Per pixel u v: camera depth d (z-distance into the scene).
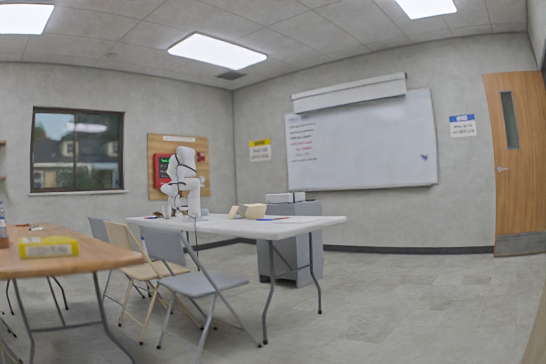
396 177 4.115
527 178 2.766
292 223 2.126
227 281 1.842
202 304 2.701
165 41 3.604
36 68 3.233
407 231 4.022
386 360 1.514
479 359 1.200
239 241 5.952
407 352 1.551
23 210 3.107
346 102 4.420
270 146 5.466
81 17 2.557
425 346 1.566
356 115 4.471
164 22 3.113
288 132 5.218
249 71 5.041
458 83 3.515
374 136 4.308
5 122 2.903
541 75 2.517
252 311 2.527
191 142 5.265
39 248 1.004
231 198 5.880
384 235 4.233
